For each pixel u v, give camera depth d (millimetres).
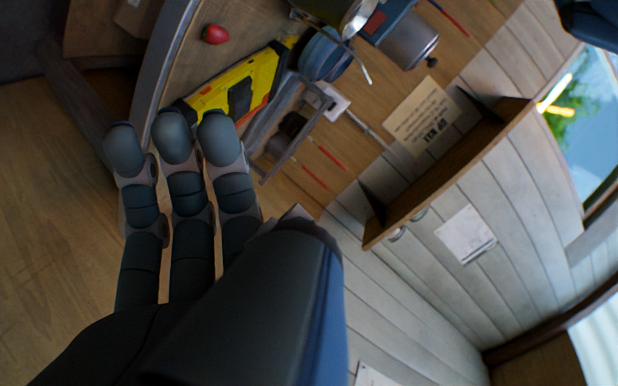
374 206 857
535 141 563
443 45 581
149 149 269
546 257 690
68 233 354
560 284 687
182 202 141
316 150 936
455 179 596
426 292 1043
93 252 373
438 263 948
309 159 966
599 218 481
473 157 550
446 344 904
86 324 282
